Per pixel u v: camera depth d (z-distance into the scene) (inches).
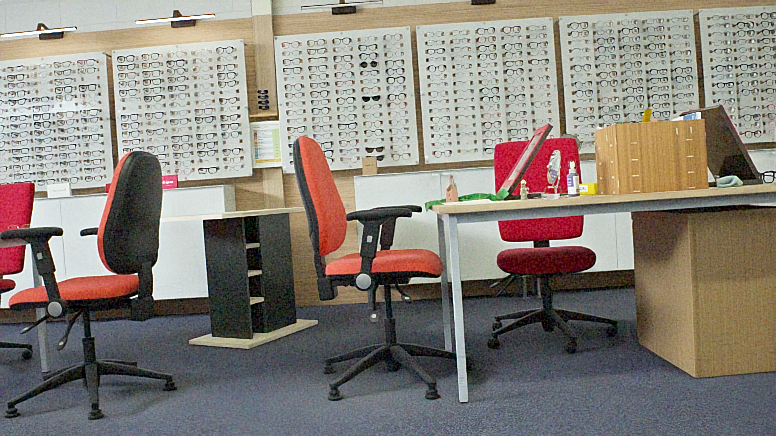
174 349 137.75
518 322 122.34
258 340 136.81
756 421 74.64
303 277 184.18
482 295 183.07
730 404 81.13
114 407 98.14
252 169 183.61
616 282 182.56
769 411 77.40
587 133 176.89
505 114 177.17
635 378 95.59
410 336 136.10
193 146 179.01
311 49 175.30
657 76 176.10
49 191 175.70
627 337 121.34
